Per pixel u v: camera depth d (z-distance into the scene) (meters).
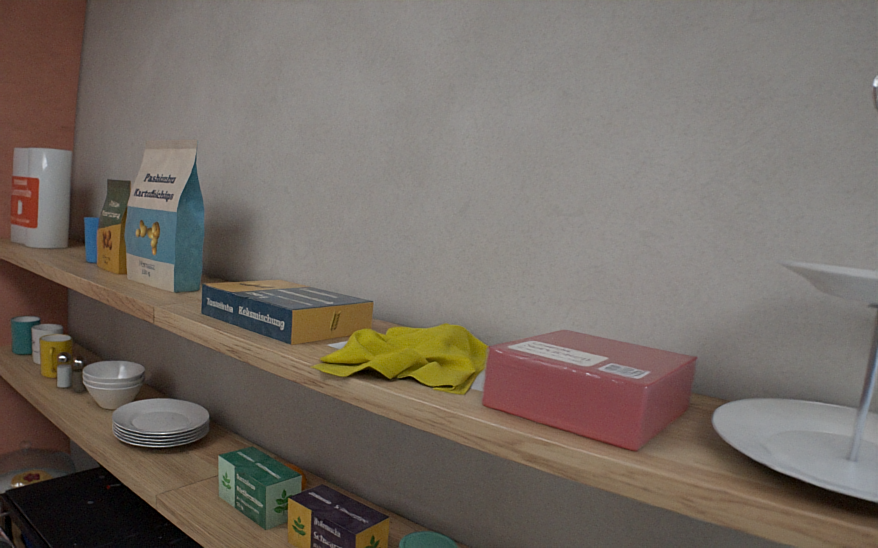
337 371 0.643
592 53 0.746
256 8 1.139
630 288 0.731
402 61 0.925
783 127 0.618
